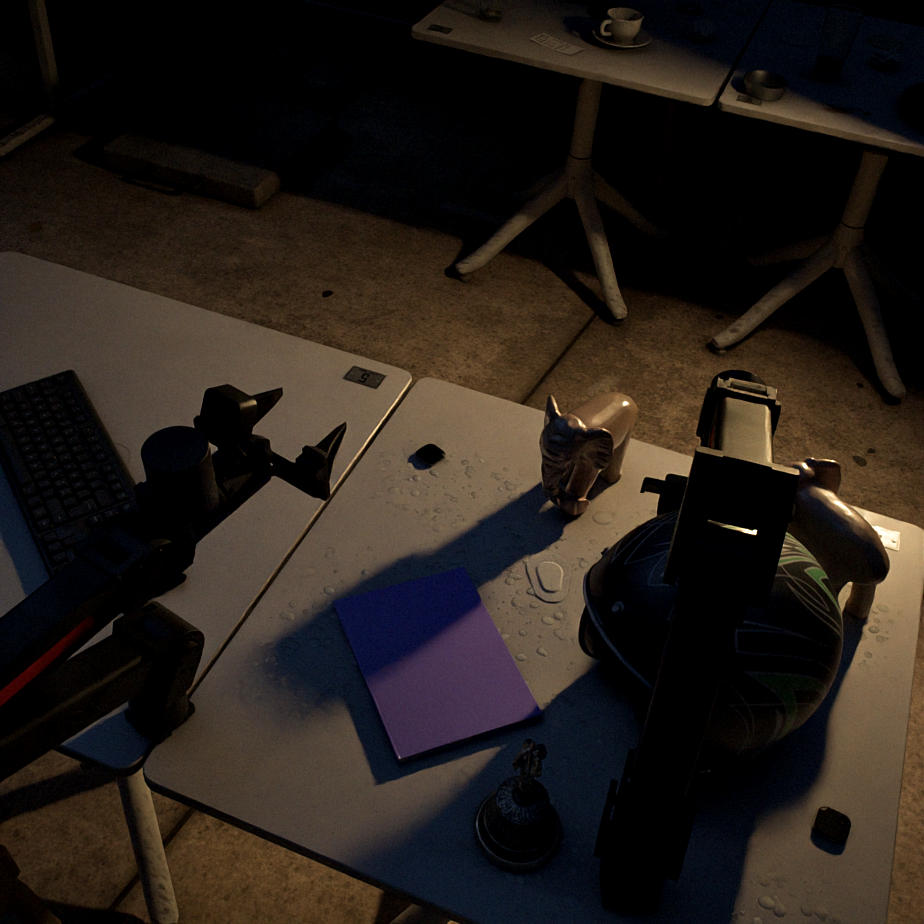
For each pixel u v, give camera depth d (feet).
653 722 3.169
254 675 4.060
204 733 3.865
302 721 3.928
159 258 10.449
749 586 2.928
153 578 3.301
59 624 3.105
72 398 5.064
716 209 11.856
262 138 11.794
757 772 3.895
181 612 4.255
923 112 8.121
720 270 10.947
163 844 6.141
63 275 5.880
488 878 3.539
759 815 3.770
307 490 3.593
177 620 3.687
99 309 5.676
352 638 4.173
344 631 4.214
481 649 4.174
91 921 5.783
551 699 4.068
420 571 4.491
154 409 5.125
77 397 5.059
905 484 8.760
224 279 10.261
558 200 10.266
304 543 4.563
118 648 3.536
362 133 12.627
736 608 2.967
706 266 10.986
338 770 3.792
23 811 6.214
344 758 3.828
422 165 12.154
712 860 3.636
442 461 4.990
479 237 11.111
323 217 11.199
